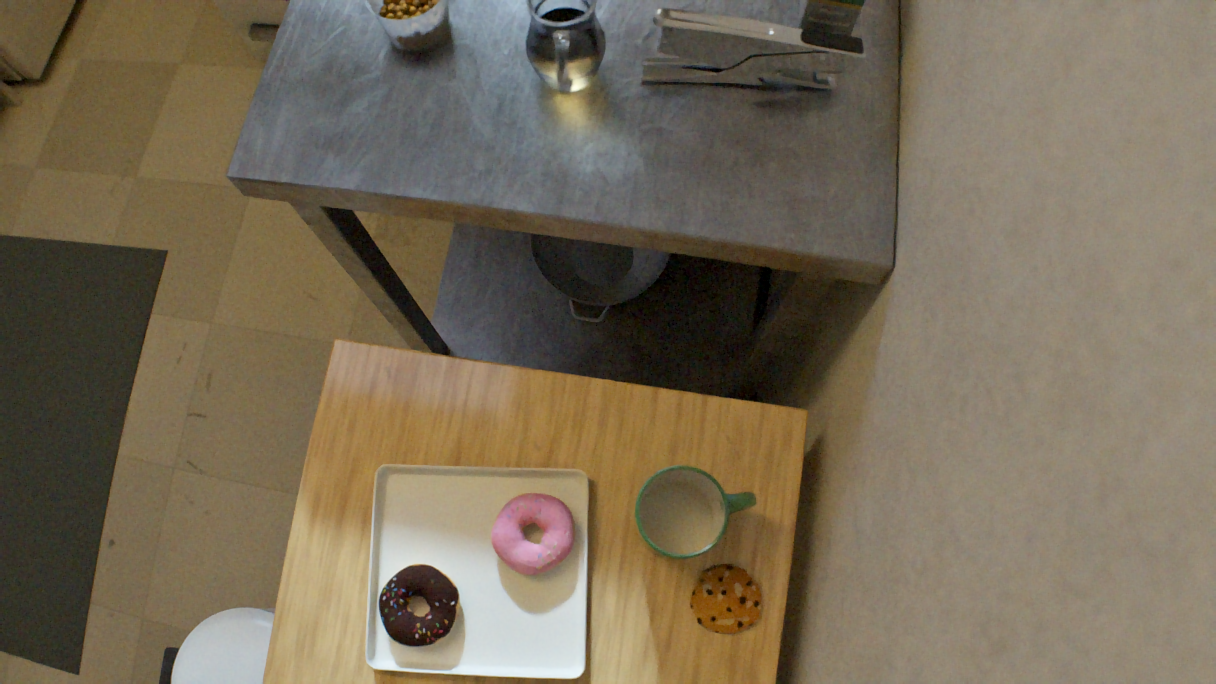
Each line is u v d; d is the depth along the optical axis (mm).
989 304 475
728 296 1426
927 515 527
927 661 475
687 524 805
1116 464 310
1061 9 406
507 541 774
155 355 1600
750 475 826
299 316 1624
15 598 1452
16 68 1691
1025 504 388
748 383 1193
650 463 829
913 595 524
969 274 516
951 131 584
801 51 686
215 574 1483
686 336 1407
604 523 812
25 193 1706
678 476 776
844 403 812
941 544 492
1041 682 334
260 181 720
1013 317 438
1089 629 305
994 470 433
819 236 701
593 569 800
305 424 1564
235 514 1515
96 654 1433
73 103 1771
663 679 771
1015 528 394
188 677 1079
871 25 763
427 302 1632
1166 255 292
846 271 720
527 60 748
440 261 1656
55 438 1545
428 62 748
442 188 712
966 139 549
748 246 704
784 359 1231
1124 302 321
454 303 1421
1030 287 420
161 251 1658
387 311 1120
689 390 1381
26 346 1599
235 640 1093
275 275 1648
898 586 557
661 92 739
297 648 775
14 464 1528
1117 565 295
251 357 1600
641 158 720
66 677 1418
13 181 1715
